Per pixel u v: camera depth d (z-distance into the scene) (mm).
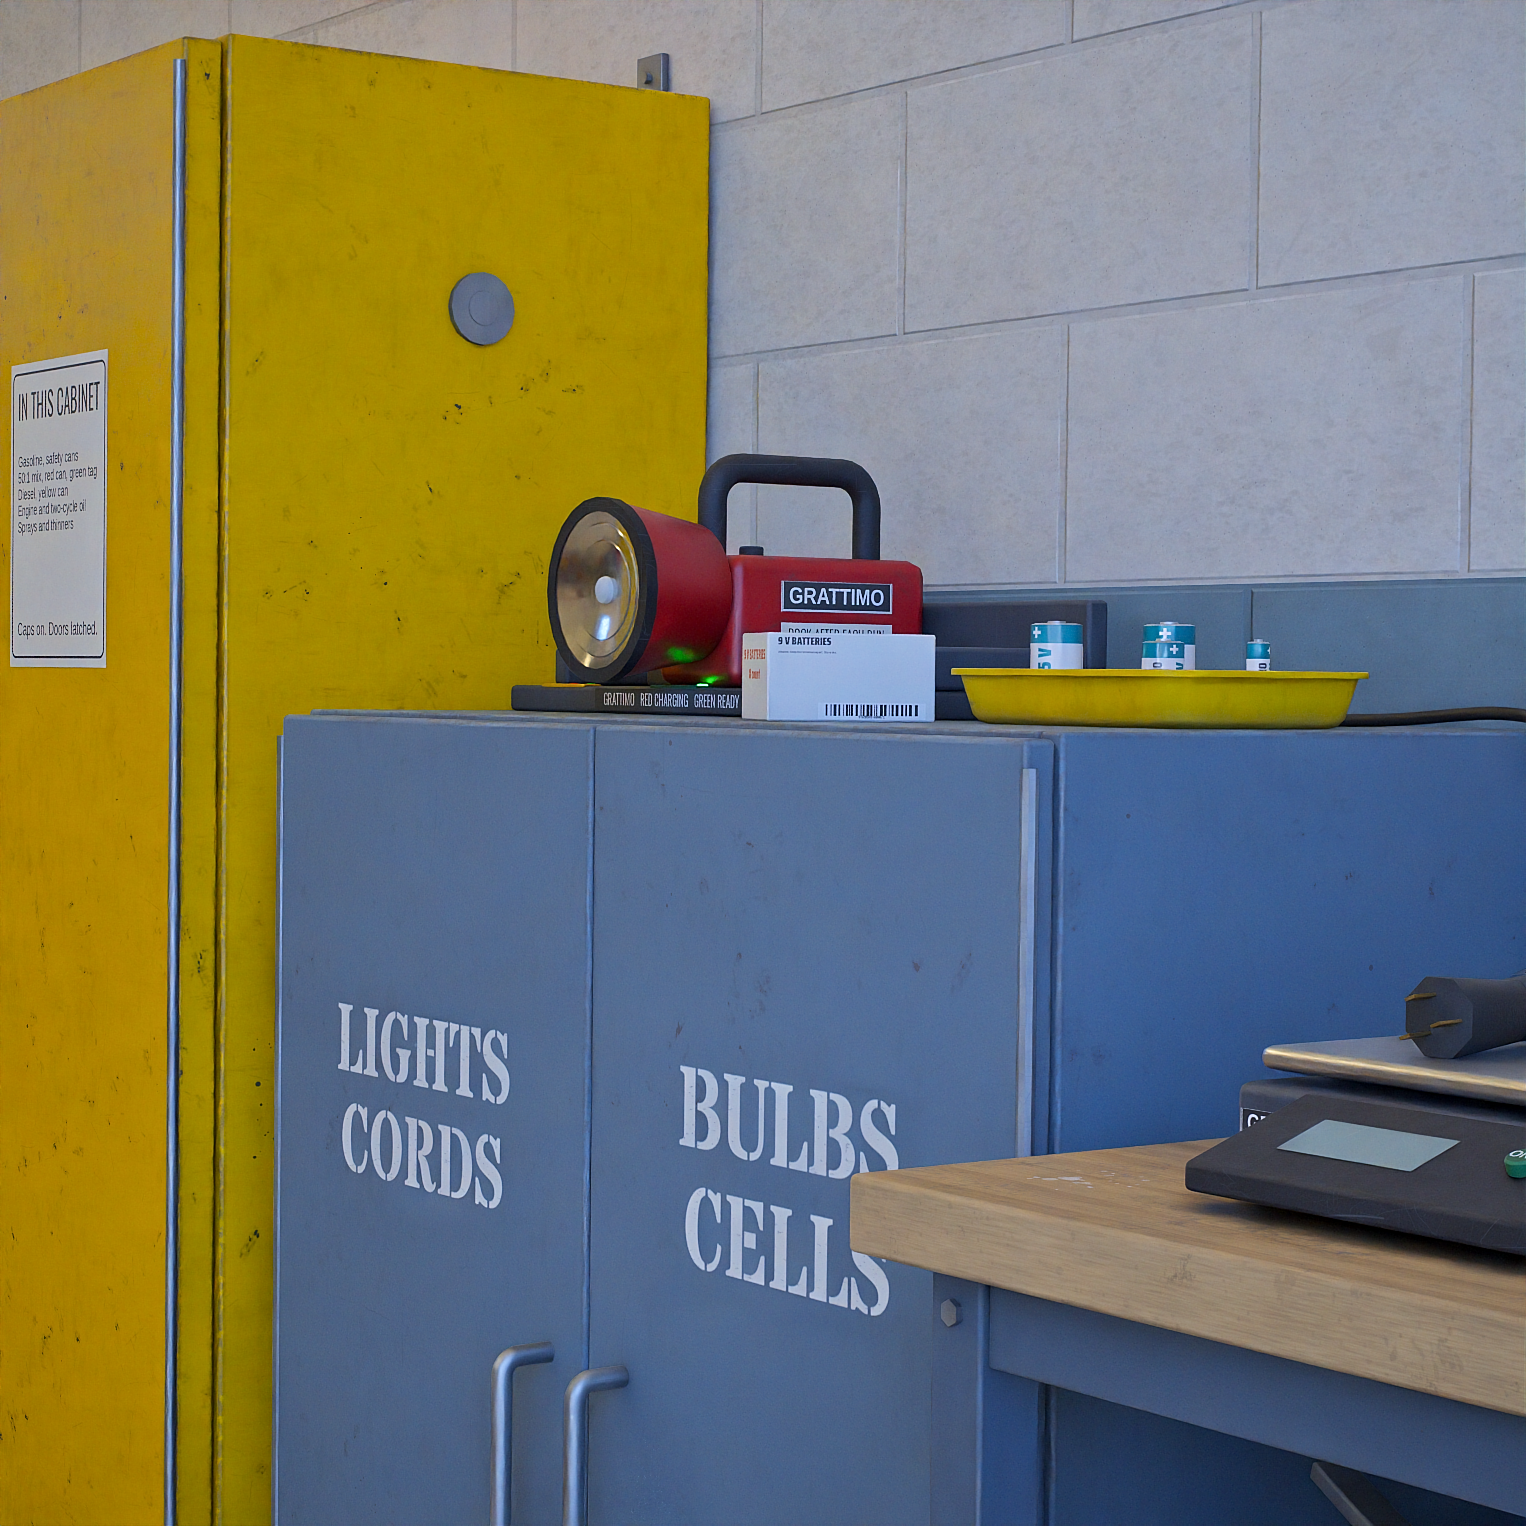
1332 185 2264
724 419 2864
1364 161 2240
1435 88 2187
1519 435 2129
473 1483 2269
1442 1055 1588
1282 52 2303
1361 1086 1622
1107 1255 1494
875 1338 1895
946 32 2609
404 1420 2347
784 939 1965
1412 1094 1593
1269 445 2316
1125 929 1824
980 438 2578
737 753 2004
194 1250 2611
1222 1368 1484
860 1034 1905
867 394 2697
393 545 2691
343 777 2416
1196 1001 1856
